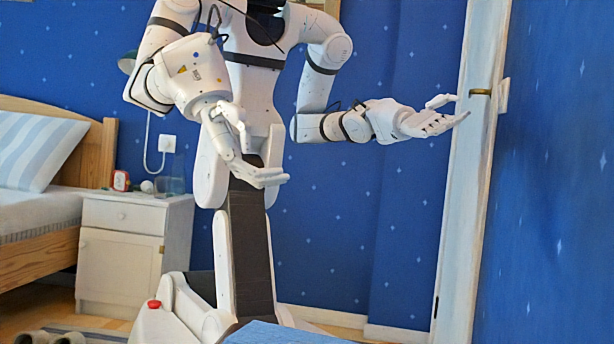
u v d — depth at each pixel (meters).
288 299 2.855
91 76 2.967
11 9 3.018
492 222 1.410
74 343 2.156
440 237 2.615
